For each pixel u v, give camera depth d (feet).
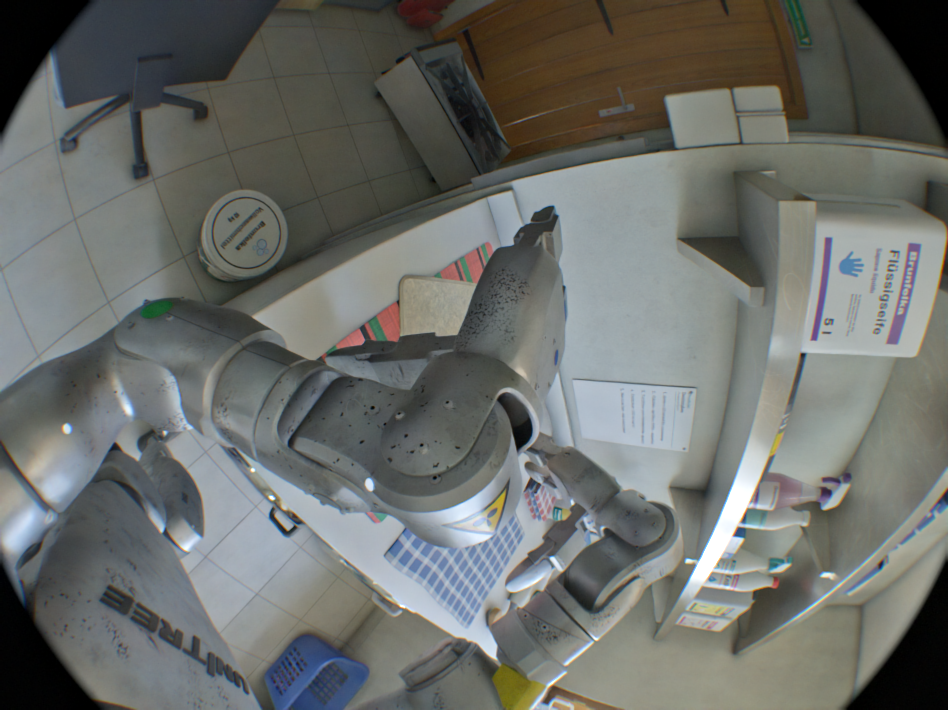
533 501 2.635
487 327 0.477
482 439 0.354
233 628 2.759
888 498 0.825
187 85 2.203
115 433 0.364
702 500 2.357
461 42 5.221
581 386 2.574
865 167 0.725
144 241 2.276
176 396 0.447
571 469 0.928
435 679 0.482
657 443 2.452
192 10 0.730
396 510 0.324
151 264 2.378
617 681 2.783
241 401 0.396
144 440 2.252
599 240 1.867
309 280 1.159
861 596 1.627
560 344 0.627
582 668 3.127
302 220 3.830
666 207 1.535
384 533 1.454
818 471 1.640
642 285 1.870
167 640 0.303
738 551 2.058
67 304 1.635
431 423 0.354
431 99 4.183
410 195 5.329
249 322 0.494
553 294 0.543
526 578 0.781
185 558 2.503
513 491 0.381
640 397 2.314
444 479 0.323
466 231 1.895
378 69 4.418
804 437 1.629
